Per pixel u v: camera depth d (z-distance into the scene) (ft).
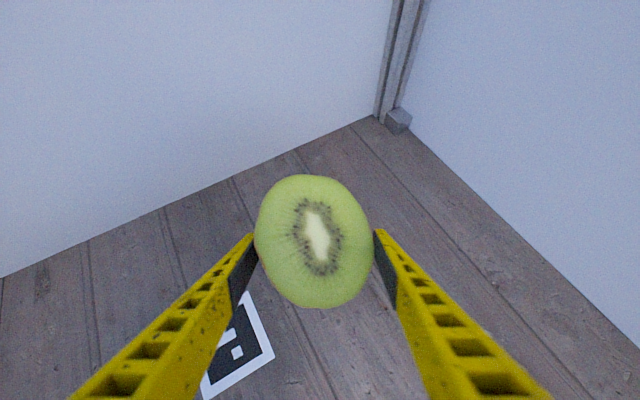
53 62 0.865
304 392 1.097
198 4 0.937
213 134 1.382
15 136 0.966
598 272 1.134
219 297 0.270
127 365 0.183
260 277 1.349
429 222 1.464
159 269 1.395
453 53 1.284
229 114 1.339
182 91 1.138
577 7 0.836
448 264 1.341
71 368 1.179
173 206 1.592
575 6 0.839
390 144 1.767
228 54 1.116
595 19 0.813
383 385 1.097
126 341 1.225
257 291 1.314
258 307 1.276
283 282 0.338
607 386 1.063
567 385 1.070
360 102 1.764
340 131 1.849
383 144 1.770
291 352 1.173
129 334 1.240
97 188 1.288
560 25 0.891
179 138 1.302
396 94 1.711
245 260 0.348
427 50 1.410
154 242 1.476
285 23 1.135
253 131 1.500
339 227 0.388
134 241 1.485
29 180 1.105
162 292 1.333
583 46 0.864
